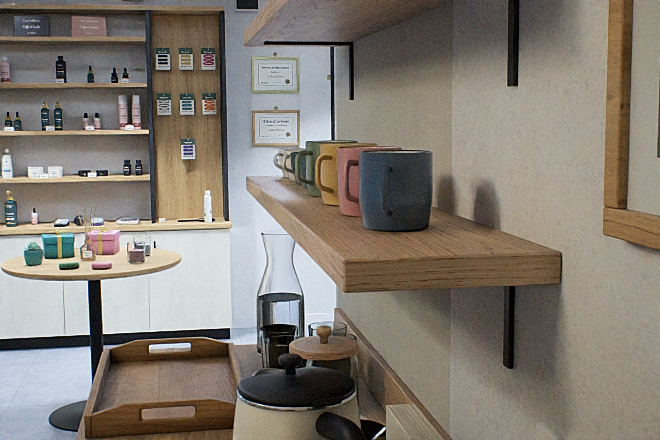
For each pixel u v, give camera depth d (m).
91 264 3.830
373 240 0.877
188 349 1.856
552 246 0.819
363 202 0.950
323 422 0.826
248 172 5.773
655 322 0.645
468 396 1.074
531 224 0.867
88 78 5.495
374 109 1.536
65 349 5.372
